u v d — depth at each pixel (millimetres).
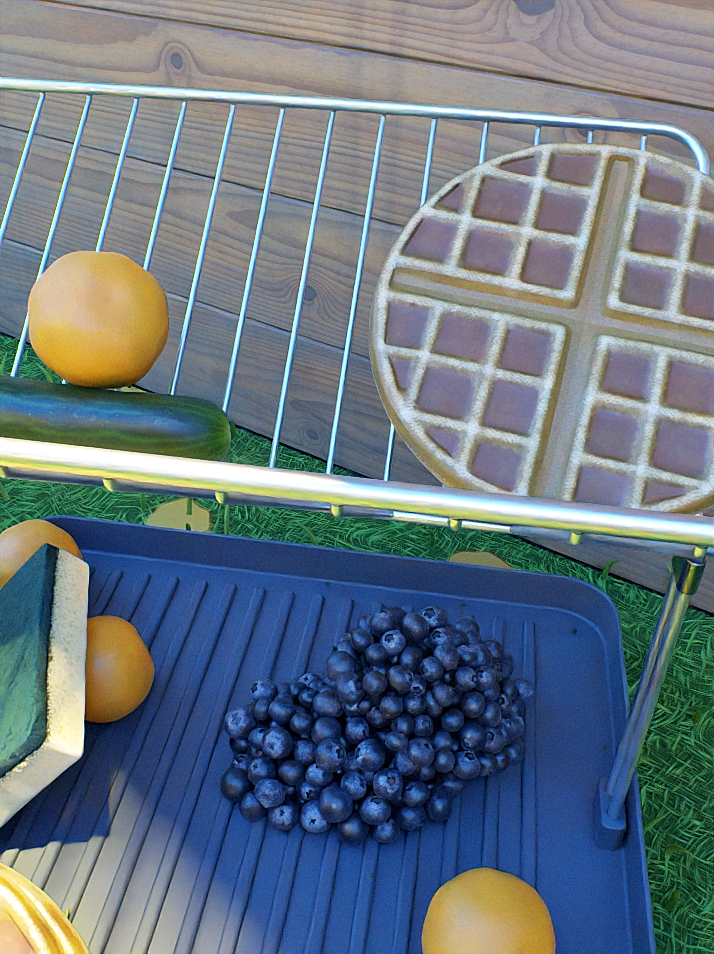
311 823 478
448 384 376
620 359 373
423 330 385
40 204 855
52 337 382
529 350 378
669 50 509
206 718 549
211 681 572
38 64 773
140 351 394
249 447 827
